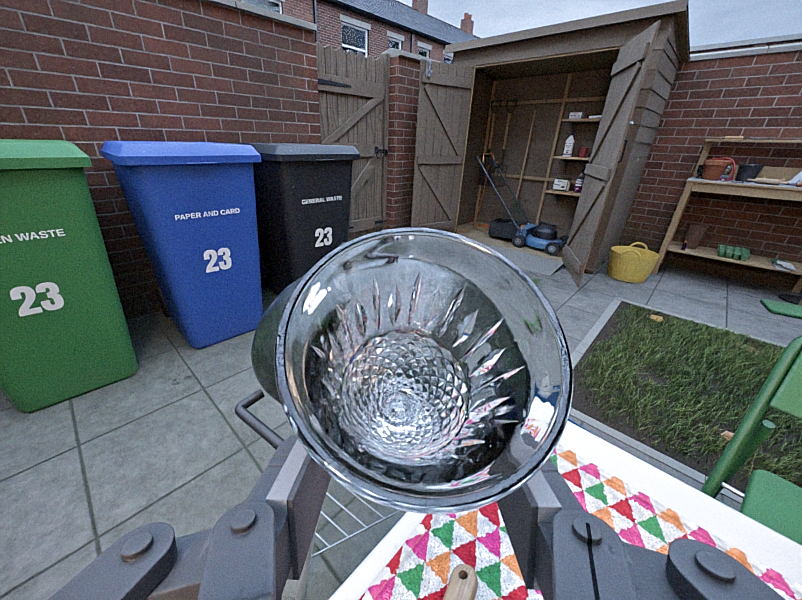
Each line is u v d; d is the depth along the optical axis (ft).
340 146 6.470
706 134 9.560
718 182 8.575
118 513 3.368
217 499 3.523
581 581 0.179
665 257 11.031
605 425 4.572
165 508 3.425
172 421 4.460
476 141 13.474
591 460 1.415
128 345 5.074
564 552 0.196
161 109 6.143
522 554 0.253
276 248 7.069
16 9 4.647
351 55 9.010
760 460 4.127
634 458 1.430
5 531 3.190
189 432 4.303
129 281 6.636
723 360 5.838
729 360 5.760
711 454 4.189
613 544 0.200
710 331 6.762
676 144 10.061
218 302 5.832
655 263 9.160
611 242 10.685
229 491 3.606
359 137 10.063
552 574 0.195
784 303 8.213
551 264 10.314
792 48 8.095
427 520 1.159
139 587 0.186
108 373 4.971
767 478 2.320
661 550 1.093
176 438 4.213
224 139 7.060
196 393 4.952
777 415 4.681
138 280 6.742
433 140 10.836
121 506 3.431
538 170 12.853
